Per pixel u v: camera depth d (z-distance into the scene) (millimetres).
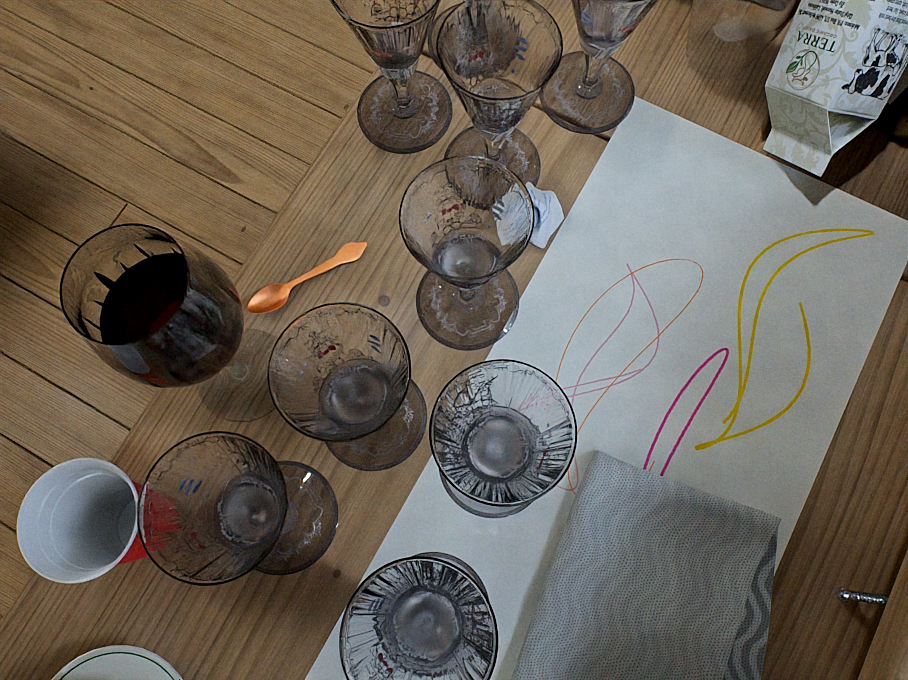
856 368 593
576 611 535
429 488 573
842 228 627
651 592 541
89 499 526
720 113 660
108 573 560
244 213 1655
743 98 663
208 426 590
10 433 1526
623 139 654
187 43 1783
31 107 1741
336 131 662
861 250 621
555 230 631
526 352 602
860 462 573
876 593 546
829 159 591
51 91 1752
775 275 616
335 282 622
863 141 649
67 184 1683
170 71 1762
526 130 659
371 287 620
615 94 659
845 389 588
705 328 604
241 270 628
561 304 612
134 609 553
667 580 543
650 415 585
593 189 641
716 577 544
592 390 592
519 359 600
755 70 671
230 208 1659
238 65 1763
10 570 1450
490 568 556
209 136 1710
